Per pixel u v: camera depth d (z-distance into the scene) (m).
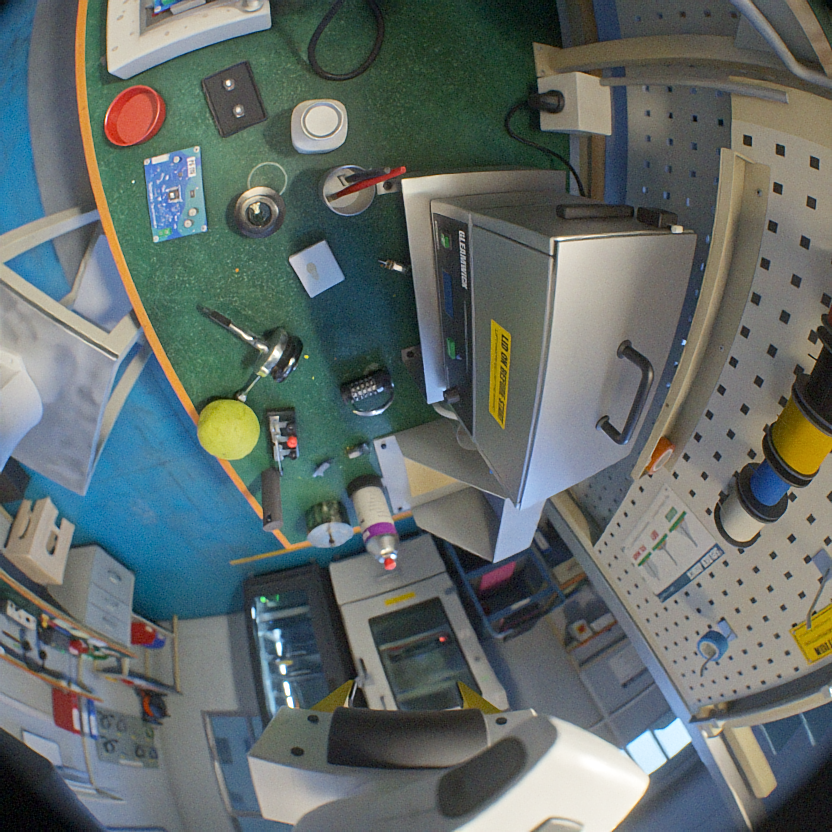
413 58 0.307
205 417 0.445
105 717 0.889
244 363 0.478
